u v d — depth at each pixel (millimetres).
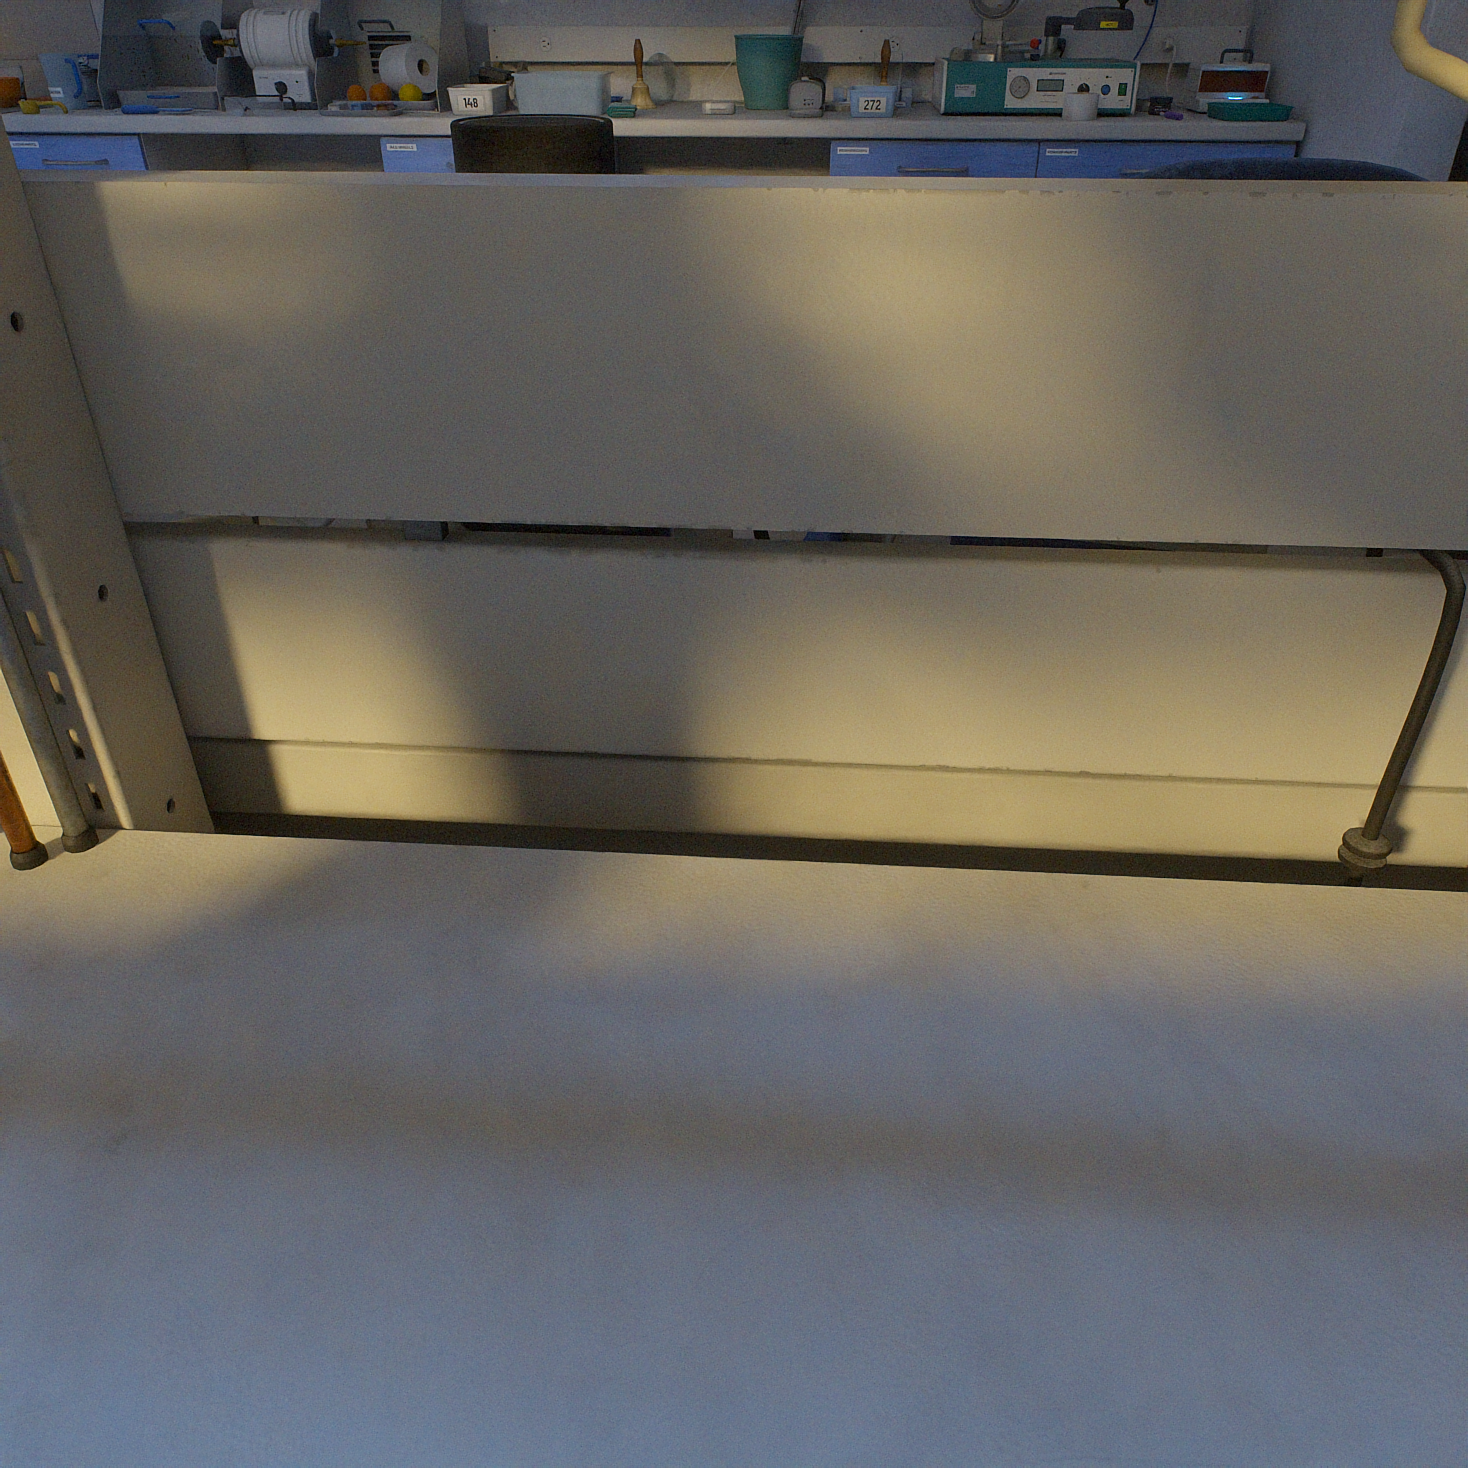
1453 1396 281
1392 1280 307
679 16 3217
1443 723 473
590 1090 361
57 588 423
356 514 455
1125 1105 356
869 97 2794
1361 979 402
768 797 524
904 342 405
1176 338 398
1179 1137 345
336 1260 312
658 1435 273
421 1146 343
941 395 414
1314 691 470
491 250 399
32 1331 295
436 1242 316
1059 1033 381
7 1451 270
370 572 473
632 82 3311
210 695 511
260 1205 326
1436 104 2258
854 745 500
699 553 459
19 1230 319
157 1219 322
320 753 530
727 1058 372
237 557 474
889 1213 324
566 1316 298
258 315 417
